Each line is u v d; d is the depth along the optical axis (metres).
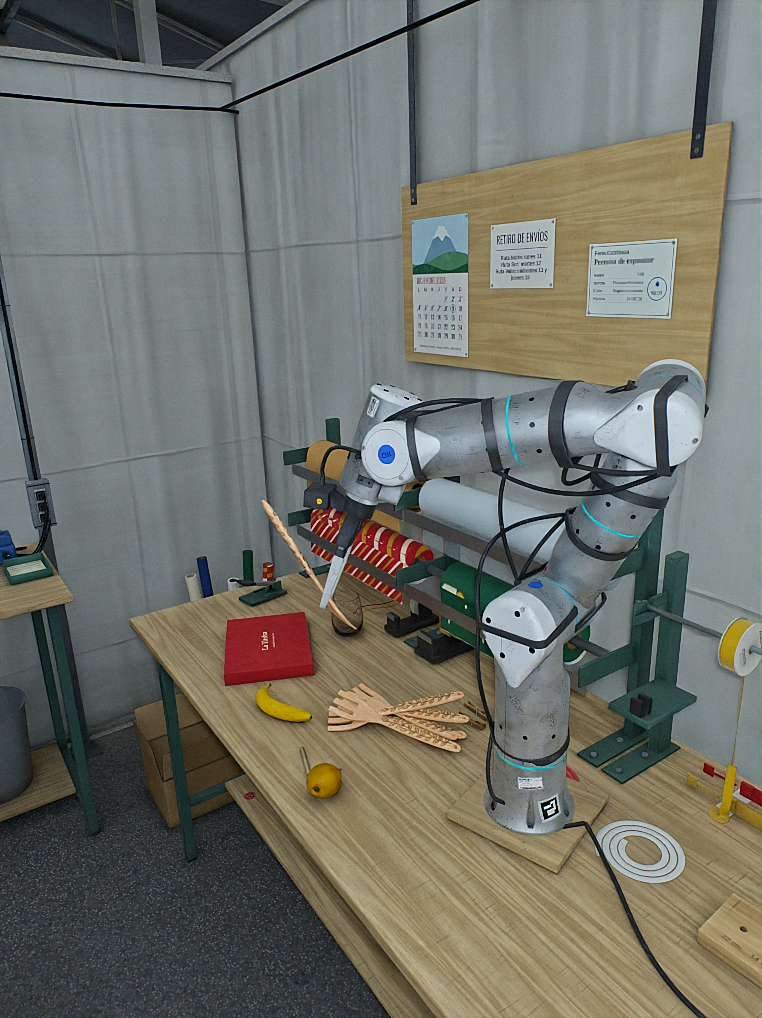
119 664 3.030
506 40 1.637
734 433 1.374
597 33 1.446
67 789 2.546
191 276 2.826
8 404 2.573
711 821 1.259
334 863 1.199
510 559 1.207
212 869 2.305
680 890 1.123
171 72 2.605
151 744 2.650
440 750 1.473
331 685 1.722
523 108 1.634
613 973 0.995
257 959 1.994
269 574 2.876
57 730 2.770
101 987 1.931
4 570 2.373
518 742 1.195
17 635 2.773
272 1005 1.866
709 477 1.436
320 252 2.478
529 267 1.692
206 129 2.731
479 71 1.723
